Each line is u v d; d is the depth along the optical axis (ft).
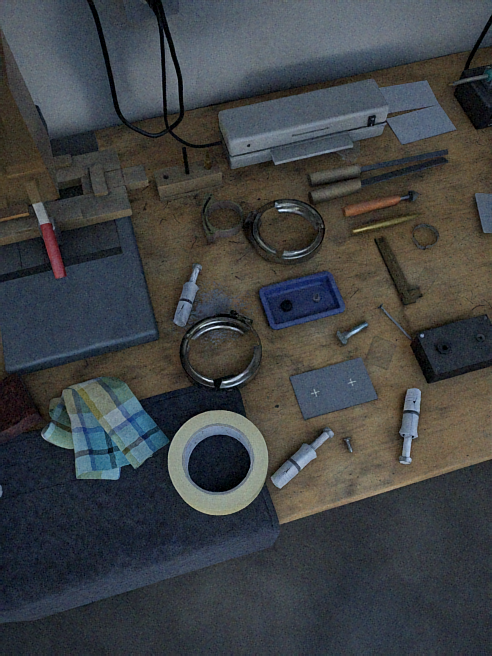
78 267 2.532
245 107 2.820
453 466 2.227
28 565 2.059
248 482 2.065
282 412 2.326
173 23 2.624
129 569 2.060
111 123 3.026
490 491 5.055
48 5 2.390
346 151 2.949
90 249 1.899
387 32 3.018
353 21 2.896
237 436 2.210
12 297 2.466
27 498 2.166
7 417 2.232
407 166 2.902
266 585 4.725
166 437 2.264
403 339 2.470
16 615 2.167
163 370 2.410
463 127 3.020
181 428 2.155
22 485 2.188
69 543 2.093
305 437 2.279
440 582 4.729
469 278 2.605
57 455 2.239
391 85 3.162
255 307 2.543
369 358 2.431
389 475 2.211
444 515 4.966
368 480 2.203
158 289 2.586
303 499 2.172
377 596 4.684
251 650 4.517
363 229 2.688
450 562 4.797
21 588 2.022
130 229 2.626
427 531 4.908
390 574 4.758
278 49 2.915
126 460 2.223
